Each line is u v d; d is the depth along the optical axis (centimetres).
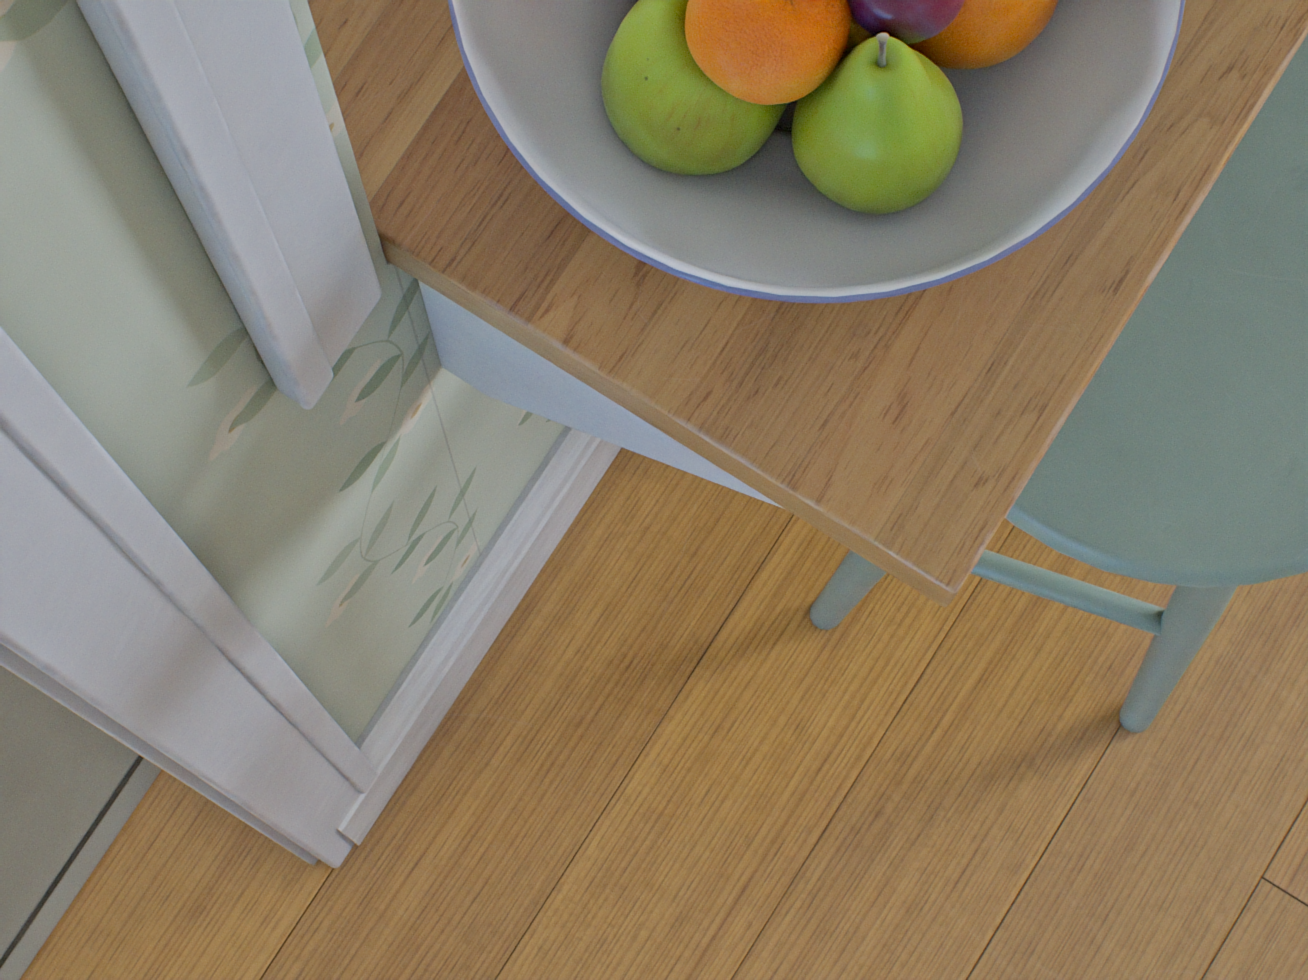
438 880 199.8
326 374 112.1
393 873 199.9
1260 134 144.9
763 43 103.3
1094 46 111.7
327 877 199.9
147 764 201.4
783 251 110.4
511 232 115.2
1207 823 201.1
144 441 101.1
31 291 81.9
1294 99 145.3
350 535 144.4
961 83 114.5
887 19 104.3
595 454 196.1
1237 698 203.0
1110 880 200.2
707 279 104.9
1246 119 116.5
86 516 94.1
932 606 204.3
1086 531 140.3
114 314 89.9
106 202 83.3
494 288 114.7
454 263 114.9
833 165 107.5
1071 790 201.5
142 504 98.5
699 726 202.3
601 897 199.7
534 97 110.8
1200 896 200.0
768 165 113.8
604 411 127.0
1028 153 111.2
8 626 93.1
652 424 116.8
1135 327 142.8
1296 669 203.5
